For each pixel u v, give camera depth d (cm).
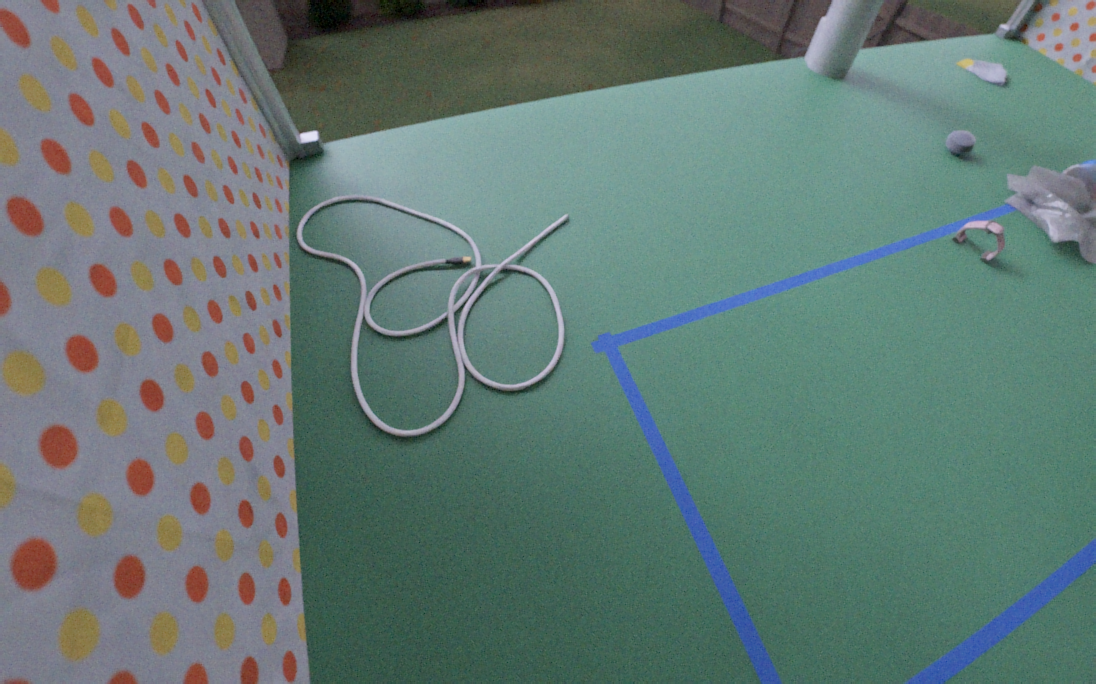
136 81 34.6
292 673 32.3
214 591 27.4
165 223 34.2
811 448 46.0
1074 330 54.8
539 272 59.8
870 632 36.2
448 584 38.7
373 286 58.2
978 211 68.4
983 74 96.5
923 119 84.2
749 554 40.2
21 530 16.7
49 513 18.3
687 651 35.8
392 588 38.4
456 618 37.2
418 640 36.1
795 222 66.0
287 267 59.5
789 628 36.6
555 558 40.0
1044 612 36.3
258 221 53.8
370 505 42.5
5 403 17.8
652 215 66.4
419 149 75.5
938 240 64.3
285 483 41.6
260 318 47.0
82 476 20.7
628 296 57.6
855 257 62.0
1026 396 49.3
